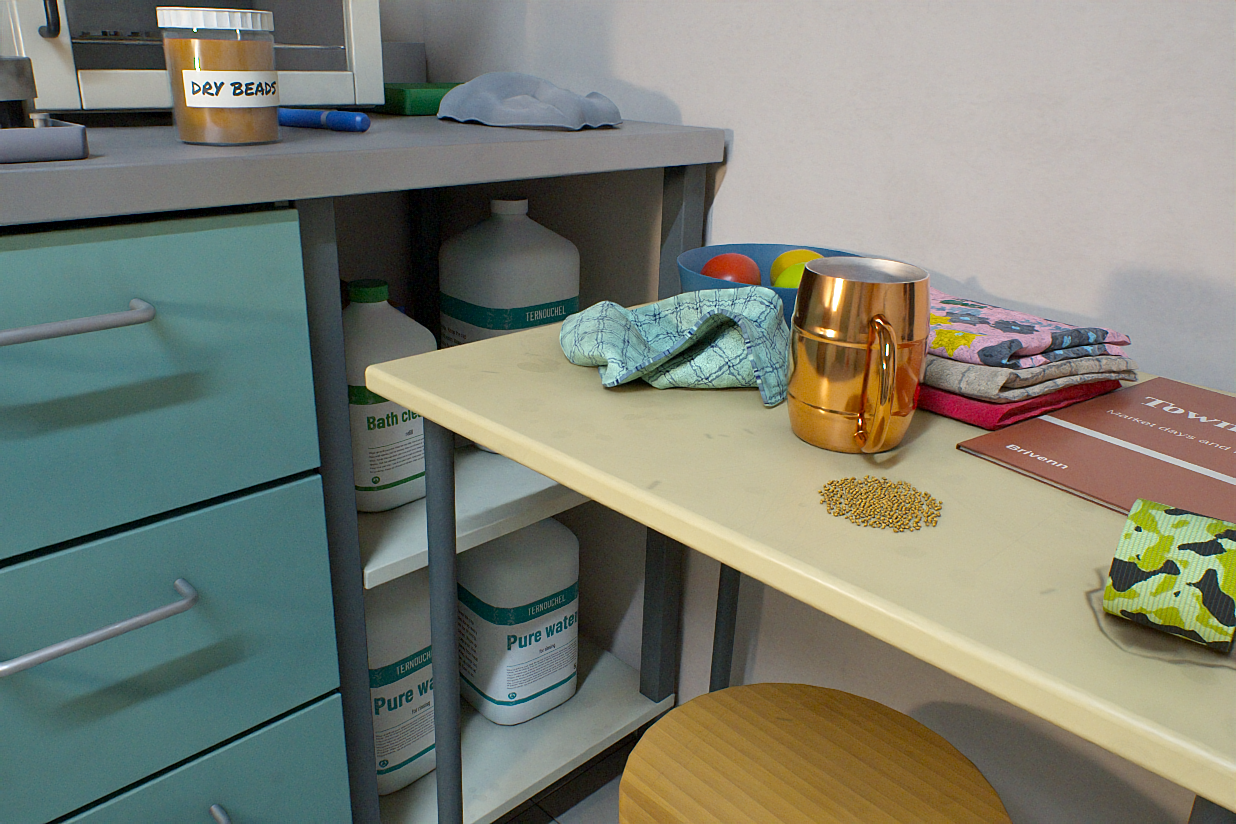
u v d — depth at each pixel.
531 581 1.209
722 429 0.654
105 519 0.709
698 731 0.800
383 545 0.955
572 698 1.335
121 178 0.643
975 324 0.756
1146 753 0.377
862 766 0.766
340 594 0.894
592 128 1.014
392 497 1.020
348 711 0.941
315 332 0.801
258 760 0.867
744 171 1.080
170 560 0.754
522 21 1.282
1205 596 0.402
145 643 0.758
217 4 1.150
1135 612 0.425
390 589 1.098
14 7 0.788
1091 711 0.390
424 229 1.473
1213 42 0.736
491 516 1.020
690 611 1.318
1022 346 0.677
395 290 1.535
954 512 0.545
